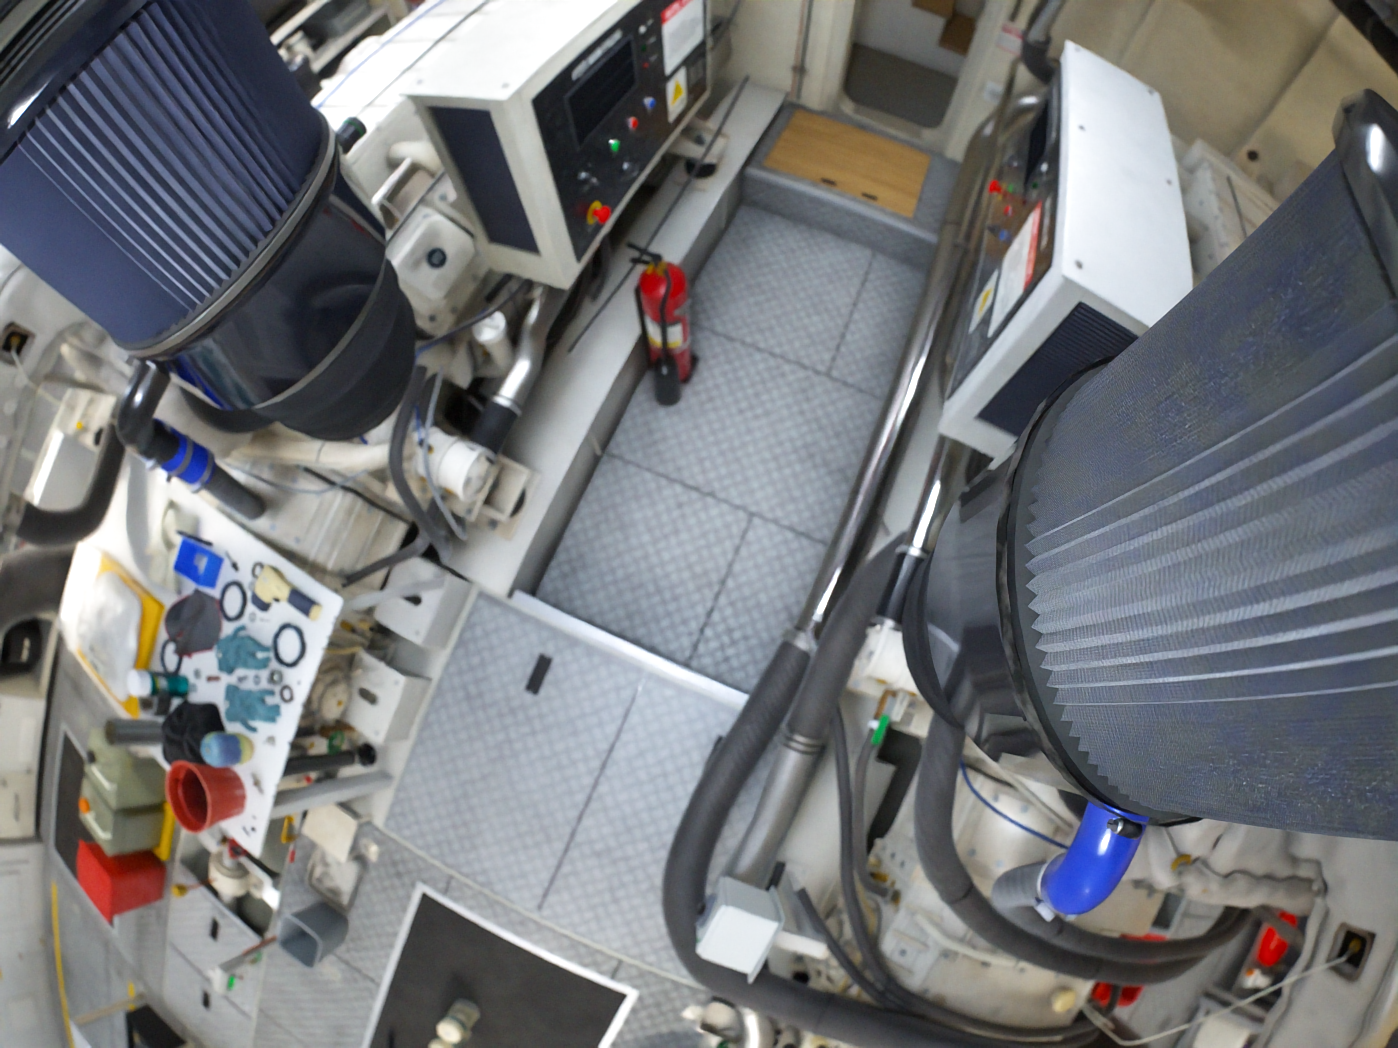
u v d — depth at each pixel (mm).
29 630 1728
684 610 2149
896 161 2371
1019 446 360
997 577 346
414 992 1612
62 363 1701
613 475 2266
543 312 1452
